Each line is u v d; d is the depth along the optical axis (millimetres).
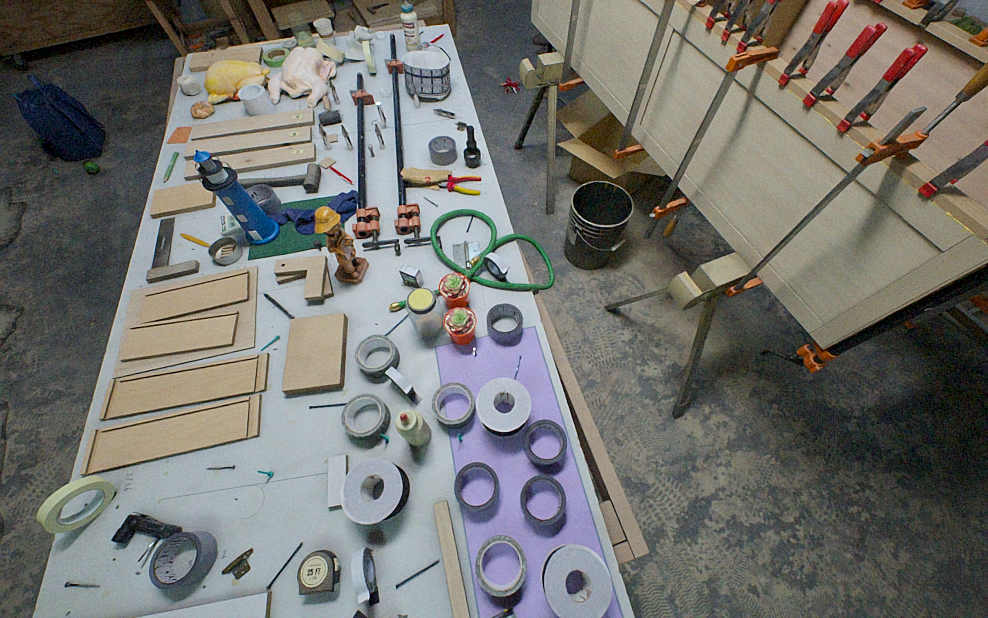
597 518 876
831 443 1671
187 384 1009
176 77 1705
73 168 2460
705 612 1392
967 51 1030
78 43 3144
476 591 810
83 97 2807
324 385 989
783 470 1619
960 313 1927
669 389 1783
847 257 969
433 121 1537
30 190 2368
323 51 1640
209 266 1202
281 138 1458
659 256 2143
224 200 1086
